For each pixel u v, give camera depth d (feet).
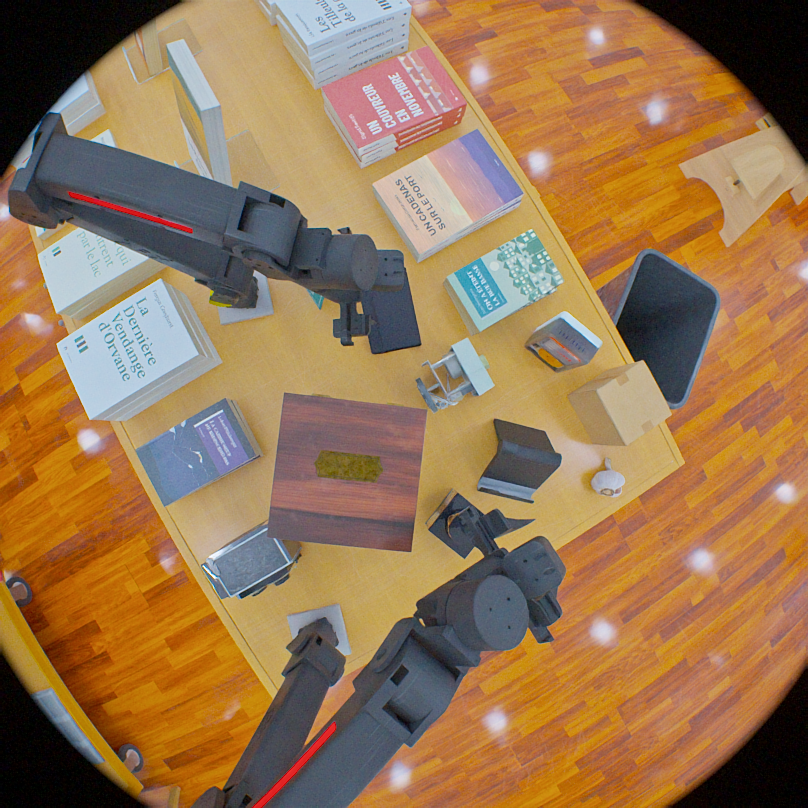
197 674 4.712
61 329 4.714
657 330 4.382
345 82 2.184
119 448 4.732
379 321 2.317
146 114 2.298
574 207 5.226
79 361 1.947
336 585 2.303
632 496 2.440
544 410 2.417
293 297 2.333
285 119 2.360
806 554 5.358
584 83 5.310
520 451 2.096
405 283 2.334
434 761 4.883
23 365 4.662
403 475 1.699
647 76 5.401
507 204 2.314
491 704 4.957
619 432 2.090
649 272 3.821
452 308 2.396
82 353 1.949
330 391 2.332
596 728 5.046
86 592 4.641
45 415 4.670
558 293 2.445
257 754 1.310
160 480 2.117
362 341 2.354
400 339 2.322
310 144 2.366
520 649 5.003
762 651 5.263
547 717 5.003
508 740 4.958
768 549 5.302
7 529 4.579
